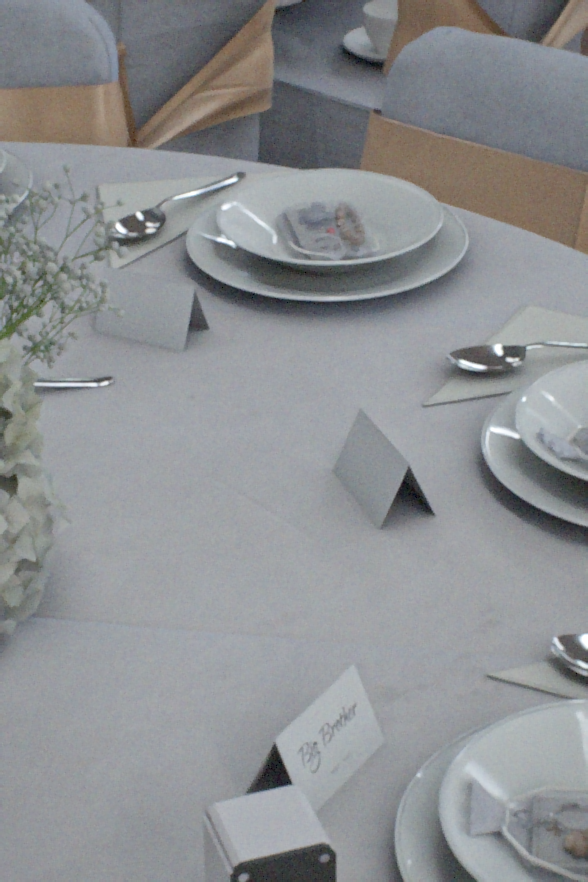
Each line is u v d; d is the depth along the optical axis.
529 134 2.153
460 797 1.192
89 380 1.687
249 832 1.105
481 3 2.935
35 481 1.387
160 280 1.740
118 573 1.455
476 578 1.444
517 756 1.232
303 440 1.608
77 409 1.654
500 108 2.167
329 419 1.635
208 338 1.754
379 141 2.273
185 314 1.732
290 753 1.225
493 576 1.446
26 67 2.352
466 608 1.414
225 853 1.099
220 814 1.117
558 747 1.243
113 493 1.546
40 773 1.271
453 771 1.206
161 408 1.654
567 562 1.460
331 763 1.252
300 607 1.417
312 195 1.938
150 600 1.427
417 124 2.242
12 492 1.380
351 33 3.169
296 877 1.098
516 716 1.247
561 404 1.594
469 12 2.857
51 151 2.105
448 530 1.497
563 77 2.119
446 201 2.232
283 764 1.275
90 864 1.201
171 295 1.736
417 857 1.177
